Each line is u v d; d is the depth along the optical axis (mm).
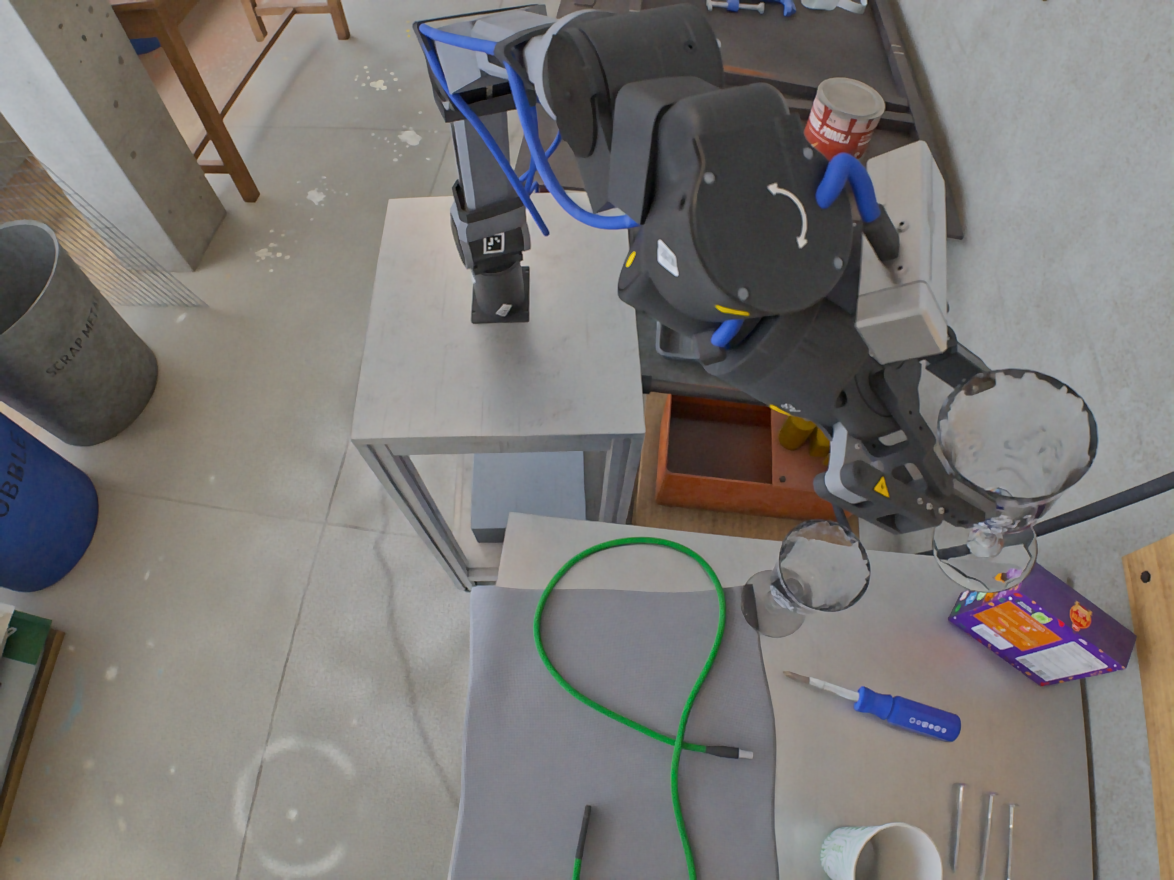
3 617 1232
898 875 487
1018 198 830
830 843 523
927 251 206
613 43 226
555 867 536
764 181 190
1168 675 474
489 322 835
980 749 577
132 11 1448
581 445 798
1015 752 573
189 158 1817
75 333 1403
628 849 544
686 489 1029
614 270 878
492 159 604
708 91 212
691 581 658
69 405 1491
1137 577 534
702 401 1097
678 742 574
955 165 1024
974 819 547
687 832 550
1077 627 504
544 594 643
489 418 773
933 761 574
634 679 613
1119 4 598
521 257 768
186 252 1882
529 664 619
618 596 649
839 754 580
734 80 1103
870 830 471
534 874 533
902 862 489
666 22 231
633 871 535
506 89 467
